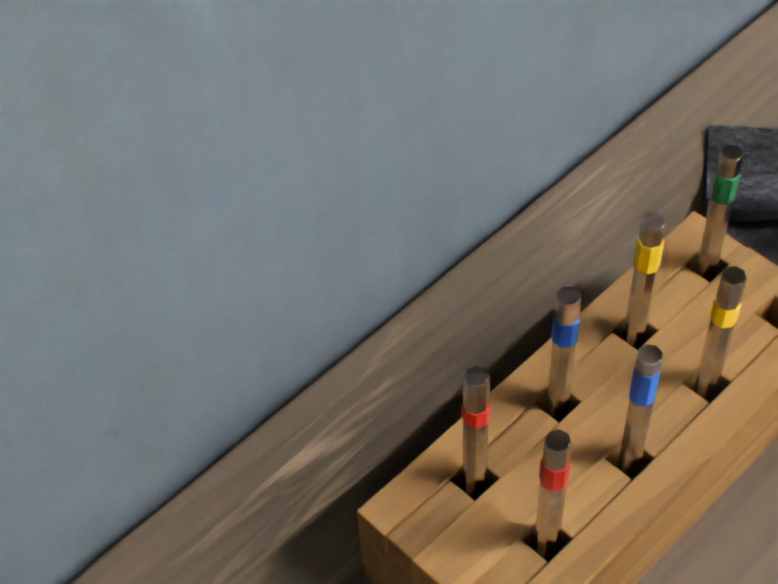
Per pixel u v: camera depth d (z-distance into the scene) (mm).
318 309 596
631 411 493
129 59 425
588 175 682
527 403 539
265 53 471
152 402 543
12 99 399
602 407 537
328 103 515
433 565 499
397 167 577
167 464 578
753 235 651
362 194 569
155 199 473
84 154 435
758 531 564
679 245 583
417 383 613
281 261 553
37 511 528
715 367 527
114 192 456
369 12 501
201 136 472
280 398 616
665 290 570
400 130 562
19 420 488
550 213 668
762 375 543
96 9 403
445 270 662
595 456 524
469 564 499
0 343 457
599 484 517
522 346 622
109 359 506
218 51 453
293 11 469
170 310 517
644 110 724
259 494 582
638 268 522
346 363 620
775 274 572
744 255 579
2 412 478
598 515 509
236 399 589
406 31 525
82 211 449
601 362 550
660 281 572
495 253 655
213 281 526
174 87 448
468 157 616
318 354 618
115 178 452
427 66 549
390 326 632
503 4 564
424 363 619
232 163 493
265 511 577
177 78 446
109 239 468
